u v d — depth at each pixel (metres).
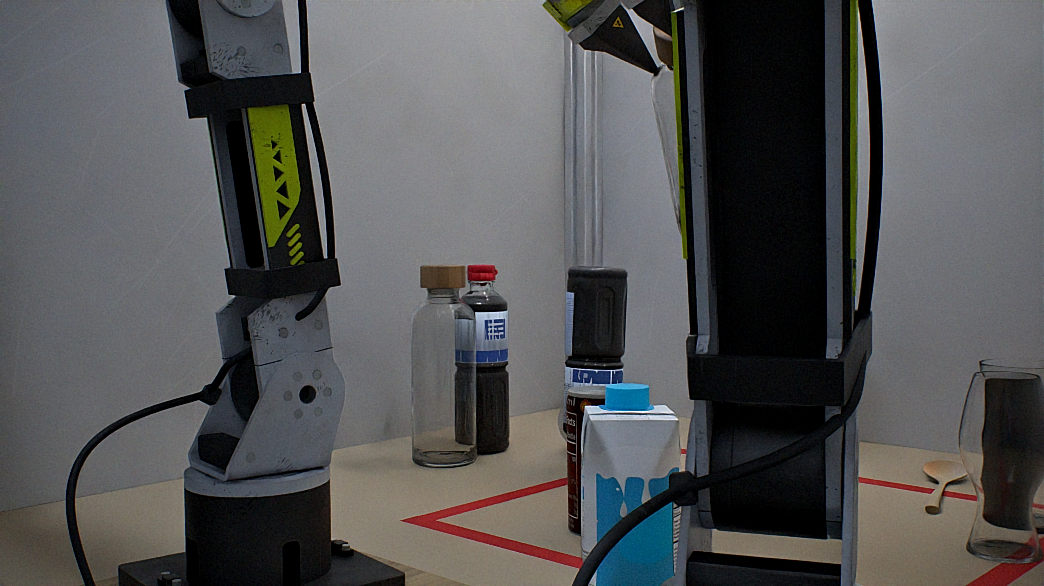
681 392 1.488
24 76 1.001
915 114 1.249
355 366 1.295
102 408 1.065
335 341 1.272
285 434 0.687
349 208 1.282
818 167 0.445
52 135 1.022
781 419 0.453
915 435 1.264
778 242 0.459
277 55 0.680
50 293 1.025
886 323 1.282
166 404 0.703
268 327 0.683
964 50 1.208
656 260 1.508
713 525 0.463
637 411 0.711
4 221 0.992
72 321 1.041
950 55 1.219
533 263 1.522
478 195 1.439
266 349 0.682
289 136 0.682
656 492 0.688
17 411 1.005
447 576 0.800
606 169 1.562
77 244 1.042
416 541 0.892
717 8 0.439
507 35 1.471
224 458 0.683
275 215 0.678
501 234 1.473
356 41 1.282
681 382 1.487
